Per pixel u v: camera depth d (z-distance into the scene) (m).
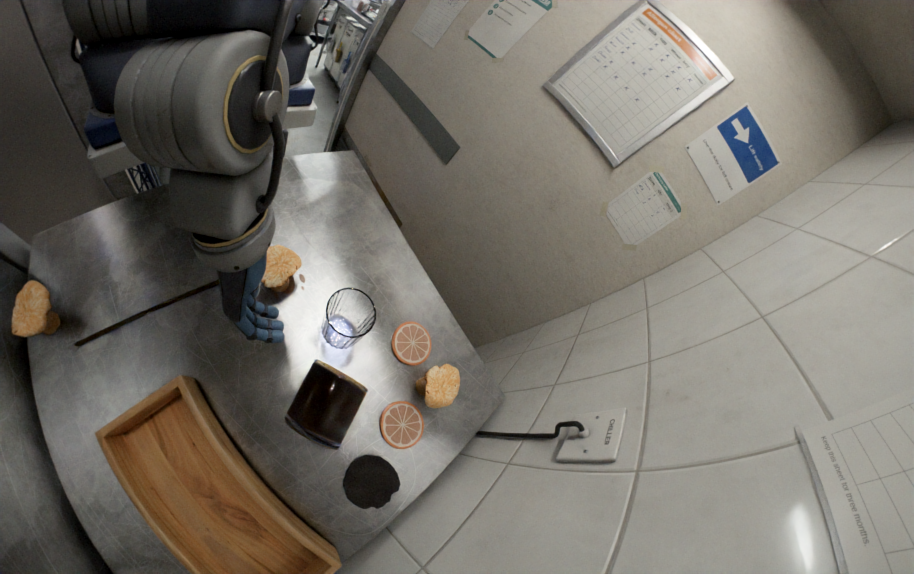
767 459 0.058
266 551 0.120
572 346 0.544
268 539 0.131
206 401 0.175
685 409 0.175
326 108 1.743
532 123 0.628
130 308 0.134
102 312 0.098
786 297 0.132
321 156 0.453
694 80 0.284
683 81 0.305
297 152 1.386
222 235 0.090
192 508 0.093
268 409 0.230
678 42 0.258
